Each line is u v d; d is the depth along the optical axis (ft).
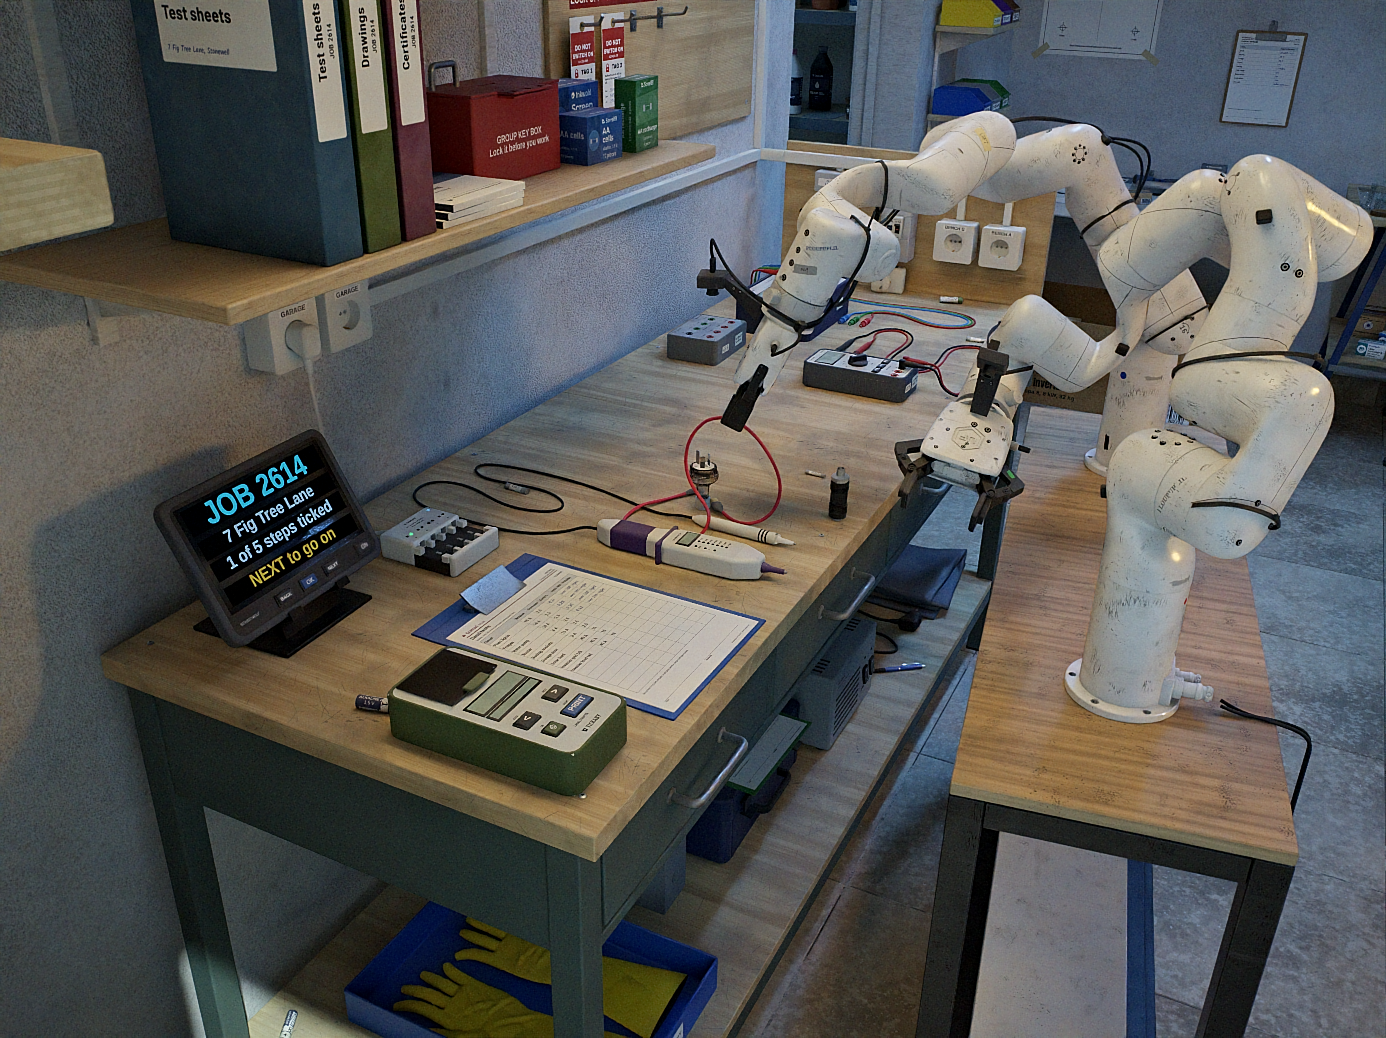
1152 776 4.133
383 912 6.304
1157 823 3.917
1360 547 11.626
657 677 4.387
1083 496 6.134
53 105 4.003
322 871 6.252
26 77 3.941
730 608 4.858
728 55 8.285
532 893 4.004
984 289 8.770
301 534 4.657
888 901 7.344
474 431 6.622
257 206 3.921
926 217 8.756
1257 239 3.933
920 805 8.143
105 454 4.524
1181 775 4.140
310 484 4.752
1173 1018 6.594
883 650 8.633
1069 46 15.028
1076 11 14.842
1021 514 5.936
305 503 4.708
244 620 4.357
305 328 4.987
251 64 3.704
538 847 3.899
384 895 6.412
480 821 3.980
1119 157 15.273
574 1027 4.165
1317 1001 6.714
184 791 4.731
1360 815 8.124
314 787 4.328
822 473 6.049
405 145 4.080
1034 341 5.029
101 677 4.728
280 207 3.876
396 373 5.927
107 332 4.373
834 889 7.427
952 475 5.010
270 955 6.022
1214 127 14.664
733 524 5.417
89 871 4.882
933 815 8.055
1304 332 15.097
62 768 4.655
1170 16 14.418
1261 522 3.889
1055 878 6.371
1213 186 4.357
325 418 5.546
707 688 4.354
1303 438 3.812
